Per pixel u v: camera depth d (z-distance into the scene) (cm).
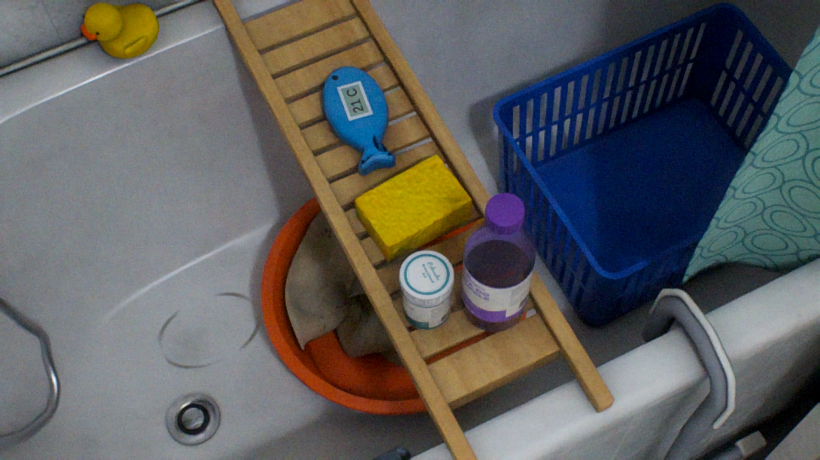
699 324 109.4
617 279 137.2
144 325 157.4
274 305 145.3
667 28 155.8
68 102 129.6
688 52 163.4
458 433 105.1
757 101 161.0
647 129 172.4
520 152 146.1
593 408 108.5
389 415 150.6
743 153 169.7
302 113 124.5
